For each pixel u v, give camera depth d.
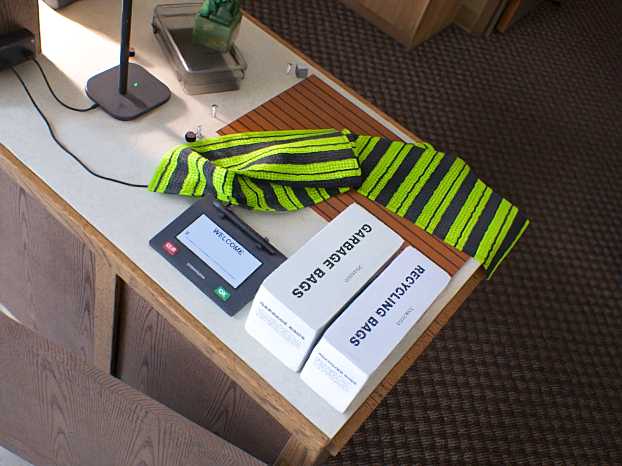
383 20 2.948
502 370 2.015
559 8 3.553
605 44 3.439
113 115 1.183
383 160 1.276
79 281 1.235
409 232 1.205
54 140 1.124
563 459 1.881
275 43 1.450
